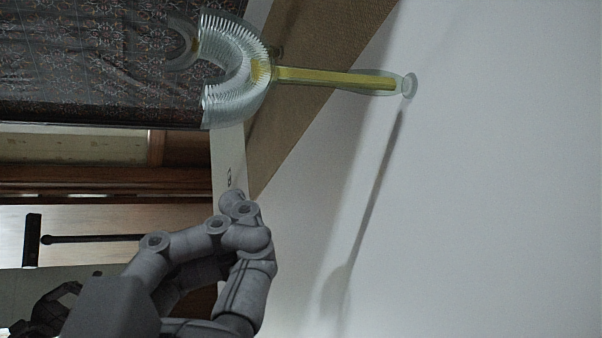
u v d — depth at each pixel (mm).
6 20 852
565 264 225
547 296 235
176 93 1155
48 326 597
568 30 225
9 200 1765
